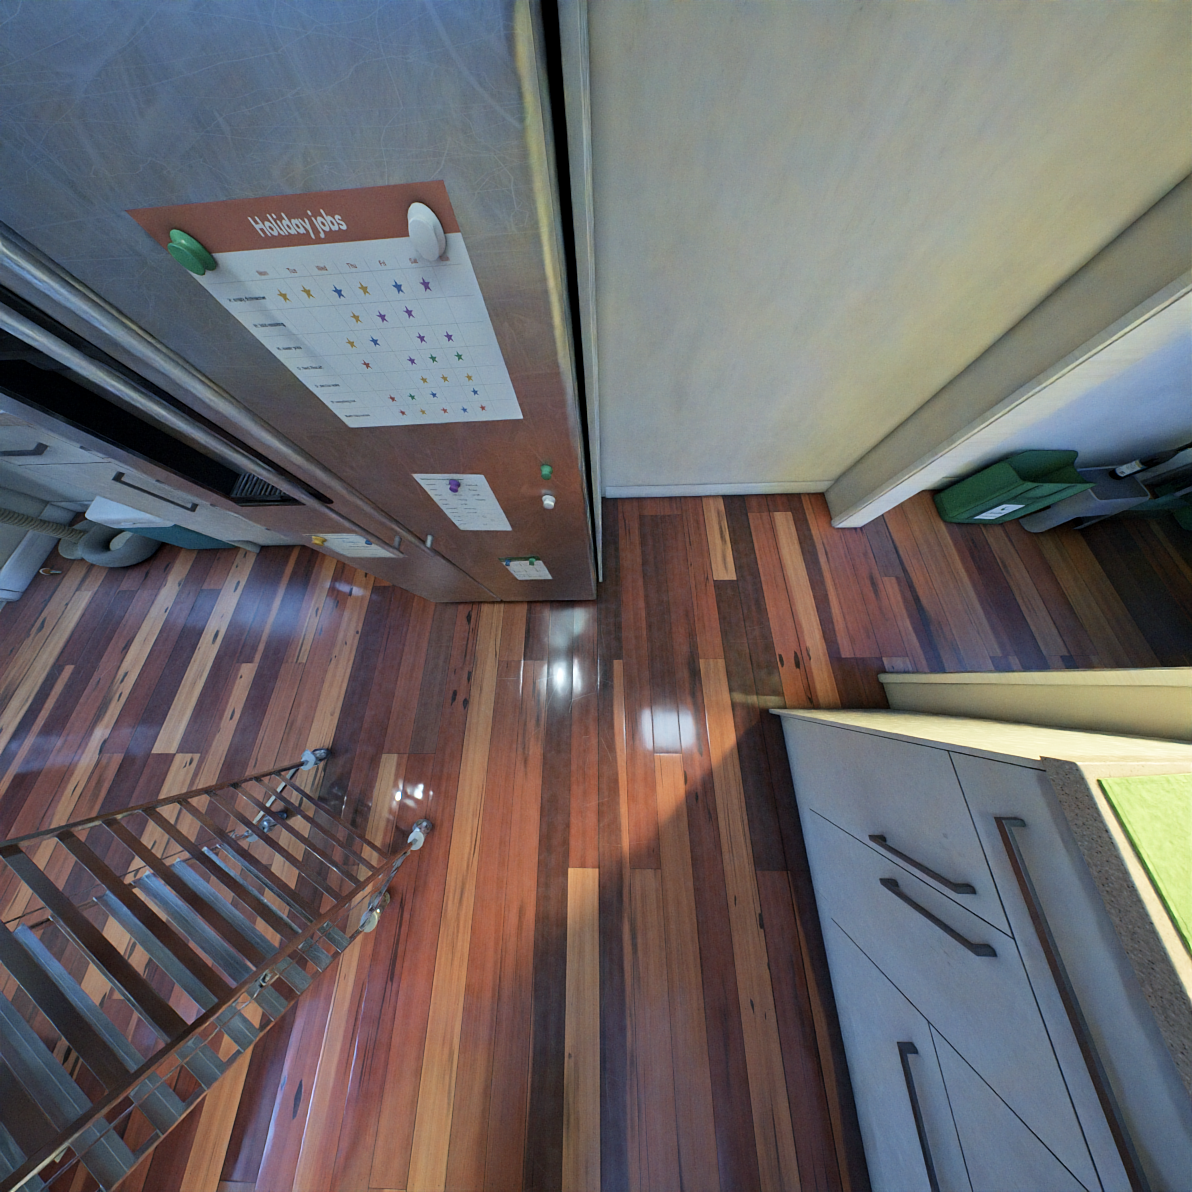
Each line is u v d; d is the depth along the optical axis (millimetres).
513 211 235
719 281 771
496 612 1475
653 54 490
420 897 1117
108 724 1363
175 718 1361
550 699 1332
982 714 961
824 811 963
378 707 1346
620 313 837
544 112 233
